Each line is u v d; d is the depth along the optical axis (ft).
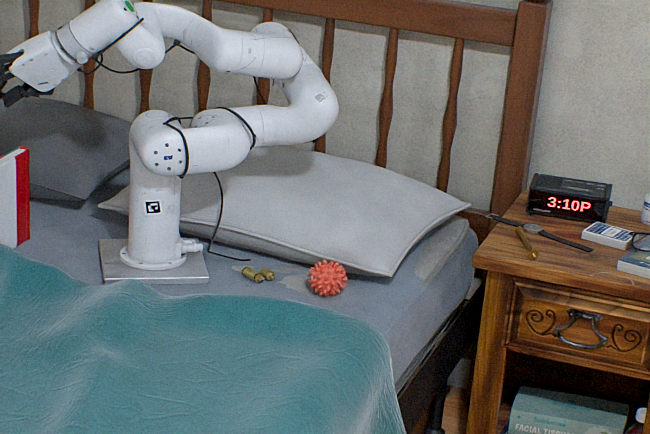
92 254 9.927
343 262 9.690
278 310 9.049
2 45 12.316
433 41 11.053
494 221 11.126
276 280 9.772
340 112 11.514
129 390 8.230
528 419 10.453
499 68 10.959
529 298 9.721
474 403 10.224
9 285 9.186
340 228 9.777
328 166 10.496
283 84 9.710
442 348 10.515
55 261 9.783
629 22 10.517
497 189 11.025
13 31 12.232
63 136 10.745
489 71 10.993
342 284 9.537
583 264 9.656
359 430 8.658
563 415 10.422
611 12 10.534
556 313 9.695
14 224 9.836
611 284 9.460
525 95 10.690
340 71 11.390
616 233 10.026
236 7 11.487
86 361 8.351
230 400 8.225
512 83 10.690
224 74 11.730
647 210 10.305
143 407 8.095
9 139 10.615
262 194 10.011
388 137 11.456
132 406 8.090
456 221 10.920
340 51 11.331
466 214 11.240
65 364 8.414
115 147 10.968
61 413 7.839
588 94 10.805
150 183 9.444
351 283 9.803
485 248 9.790
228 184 10.114
